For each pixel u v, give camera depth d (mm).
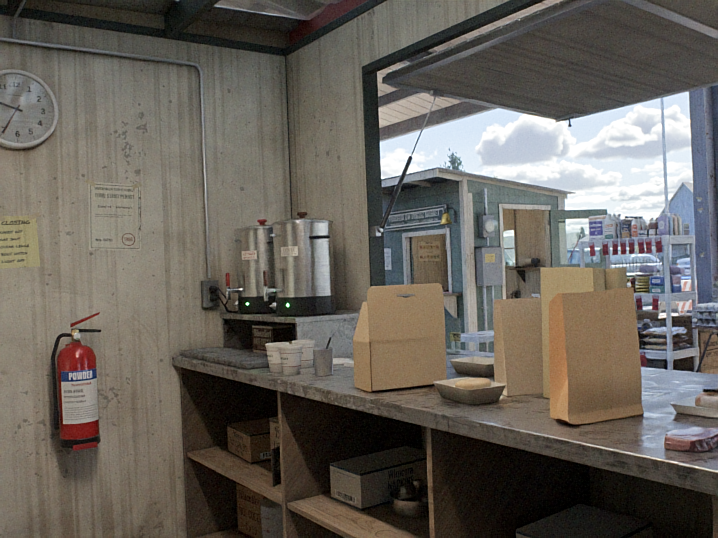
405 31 2679
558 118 3445
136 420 2995
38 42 2788
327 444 2445
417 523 2112
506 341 1838
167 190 3093
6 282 2723
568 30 2306
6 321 2720
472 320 9344
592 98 3114
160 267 3068
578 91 3007
